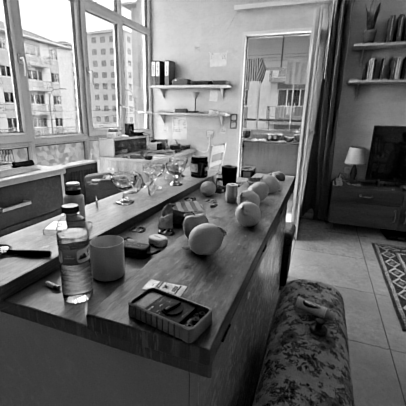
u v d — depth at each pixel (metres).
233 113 3.886
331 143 3.415
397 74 3.077
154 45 4.025
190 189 1.599
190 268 0.755
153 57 4.069
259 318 1.291
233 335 0.808
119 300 0.620
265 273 1.303
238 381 0.971
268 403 0.875
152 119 4.290
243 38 3.635
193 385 0.563
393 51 3.176
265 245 0.982
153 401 0.609
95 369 0.646
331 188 3.535
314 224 3.657
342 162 3.592
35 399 0.751
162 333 0.530
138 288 0.664
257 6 3.392
